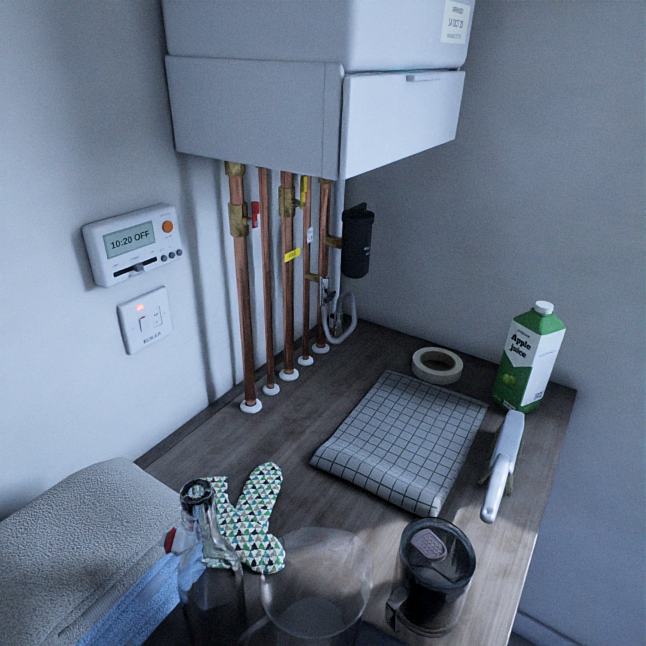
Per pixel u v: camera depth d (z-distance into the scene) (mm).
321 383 1015
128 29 580
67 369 650
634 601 1169
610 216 850
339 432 879
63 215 581
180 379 852
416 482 772
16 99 501
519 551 683
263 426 895
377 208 1101
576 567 1223
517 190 917
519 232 948
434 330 1156
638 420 976
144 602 541
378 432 880
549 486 787
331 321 1136
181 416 886
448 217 1016
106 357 700
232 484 774
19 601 450
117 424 757
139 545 514
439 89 714
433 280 1100
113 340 701
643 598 1151
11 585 461
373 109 563
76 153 571
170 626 582
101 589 483
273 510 733
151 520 537
